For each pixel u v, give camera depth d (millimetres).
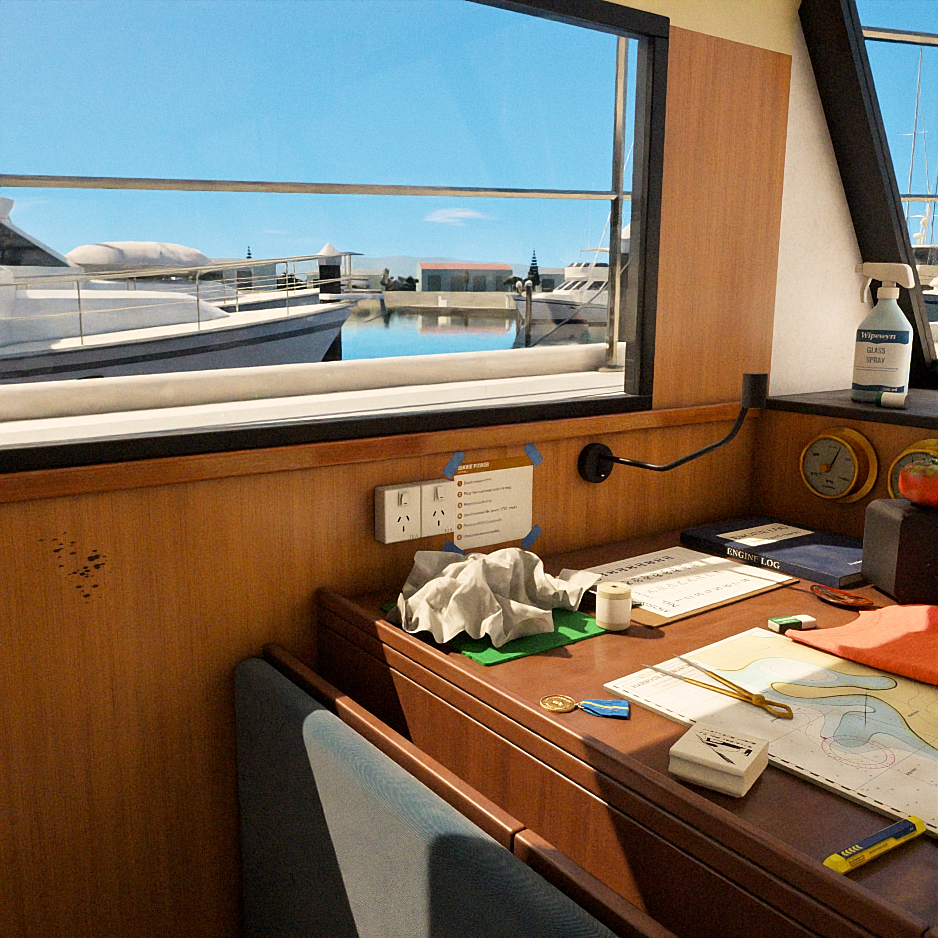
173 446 1076
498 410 1350
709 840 701
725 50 1515
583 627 1130
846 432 1563
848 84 1623
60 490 1001
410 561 1305
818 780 772
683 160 1498
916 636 1095
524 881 719
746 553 1423
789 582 1312
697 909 717
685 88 1475
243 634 1171
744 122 1569
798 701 922
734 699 926
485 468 1357
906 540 1210
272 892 1113
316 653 1238
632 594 1252
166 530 1091
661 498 1595
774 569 1381
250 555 1159
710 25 1486
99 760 1087
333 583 1236
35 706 1034
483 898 734
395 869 850
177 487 1091
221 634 1153
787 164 1653
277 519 1173
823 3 1564
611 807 788
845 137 1692
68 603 1038
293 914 1065
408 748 917
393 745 928
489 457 1359
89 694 1068
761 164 1612
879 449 1526
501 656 1039
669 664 1013
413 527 1262
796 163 1667
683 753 770
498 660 1027
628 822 771
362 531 1250
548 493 1439
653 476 1574
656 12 1414
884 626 1142
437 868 788
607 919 687
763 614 1191
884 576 1243
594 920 678
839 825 717
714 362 1620
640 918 669
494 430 1338
